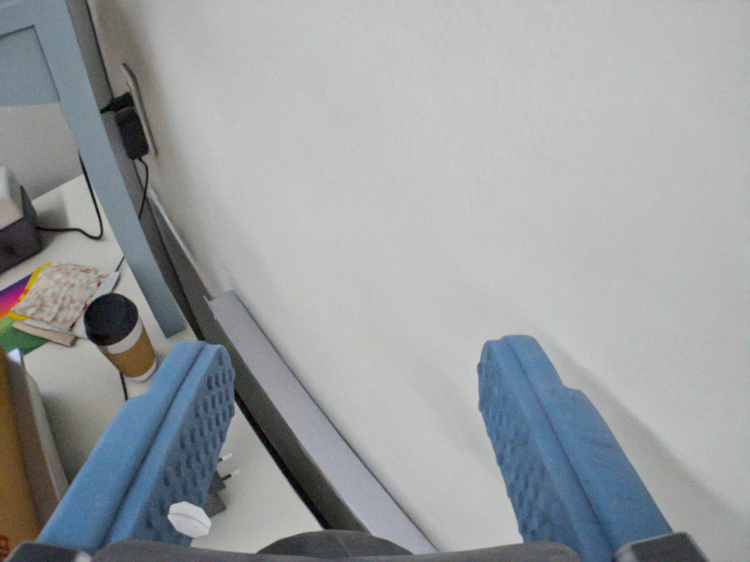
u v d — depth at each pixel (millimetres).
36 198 857
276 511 435
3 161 762
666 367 98
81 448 469
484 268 145
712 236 76
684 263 84
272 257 338
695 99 67
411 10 117
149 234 1107
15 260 659
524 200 118
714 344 84
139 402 72
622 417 118
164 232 1007
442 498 278
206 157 374
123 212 438
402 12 120
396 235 180
